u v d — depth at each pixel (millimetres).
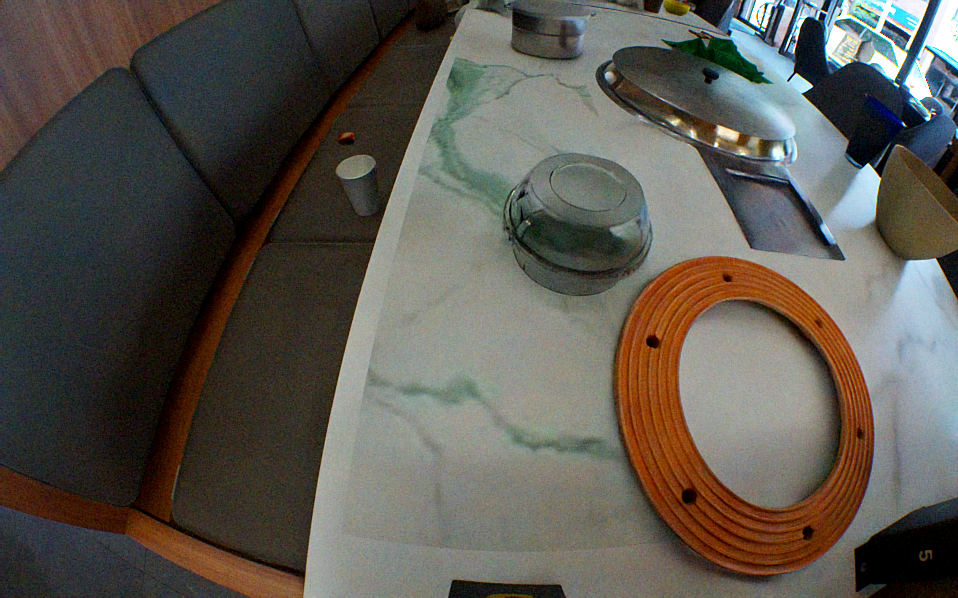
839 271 299
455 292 275
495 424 218
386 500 189
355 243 686
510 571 169
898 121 326
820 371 233
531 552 175
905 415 197
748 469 195
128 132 356
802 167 419
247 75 616
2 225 169
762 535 151
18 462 158
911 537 102
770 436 207
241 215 655
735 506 164
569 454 207
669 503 169
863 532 148
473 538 178
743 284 259
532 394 230
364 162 680
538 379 236
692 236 318
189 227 512
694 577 158
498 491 194
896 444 183
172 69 414
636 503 187
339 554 169
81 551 516
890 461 176
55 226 253
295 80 794
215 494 399
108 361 339
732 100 445
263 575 343
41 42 155
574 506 188
